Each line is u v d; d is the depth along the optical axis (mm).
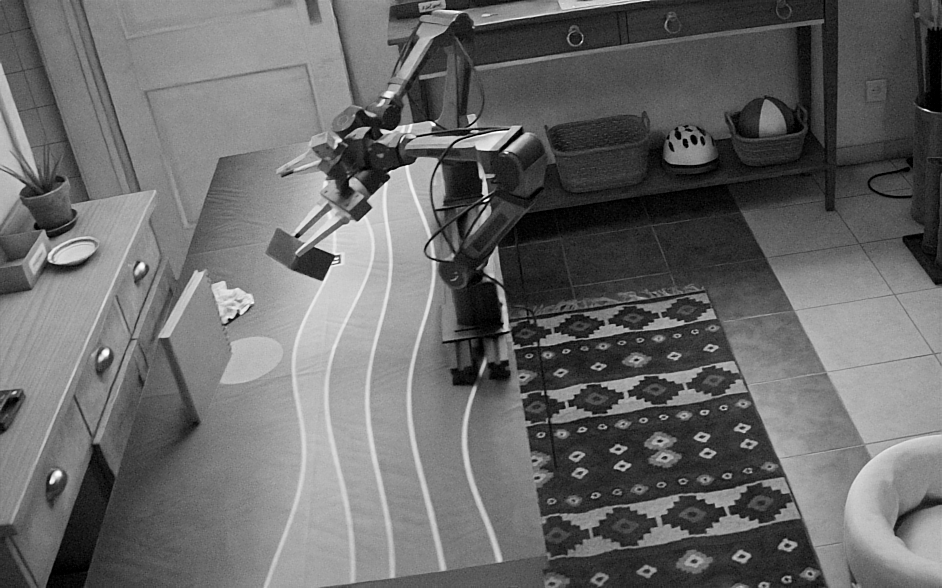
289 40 3530
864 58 3847
